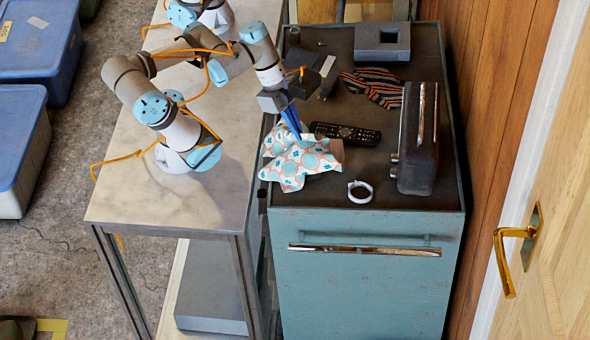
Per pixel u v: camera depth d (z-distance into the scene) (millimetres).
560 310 1110
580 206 994
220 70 1605
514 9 1341
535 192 1204
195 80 2124
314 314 2162
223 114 2020
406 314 2097
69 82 3583
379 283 1992
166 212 1823
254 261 2546
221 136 1967
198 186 1865
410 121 1734
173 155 1865
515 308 1350
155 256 2908
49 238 3033
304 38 2204
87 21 3937
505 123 1410
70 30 3489
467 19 1837
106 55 3751
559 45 1024
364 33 2093
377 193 1798
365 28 2107
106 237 1896
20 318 2787
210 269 2547
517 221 1312
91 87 3607
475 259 1736
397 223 1779
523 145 1213
